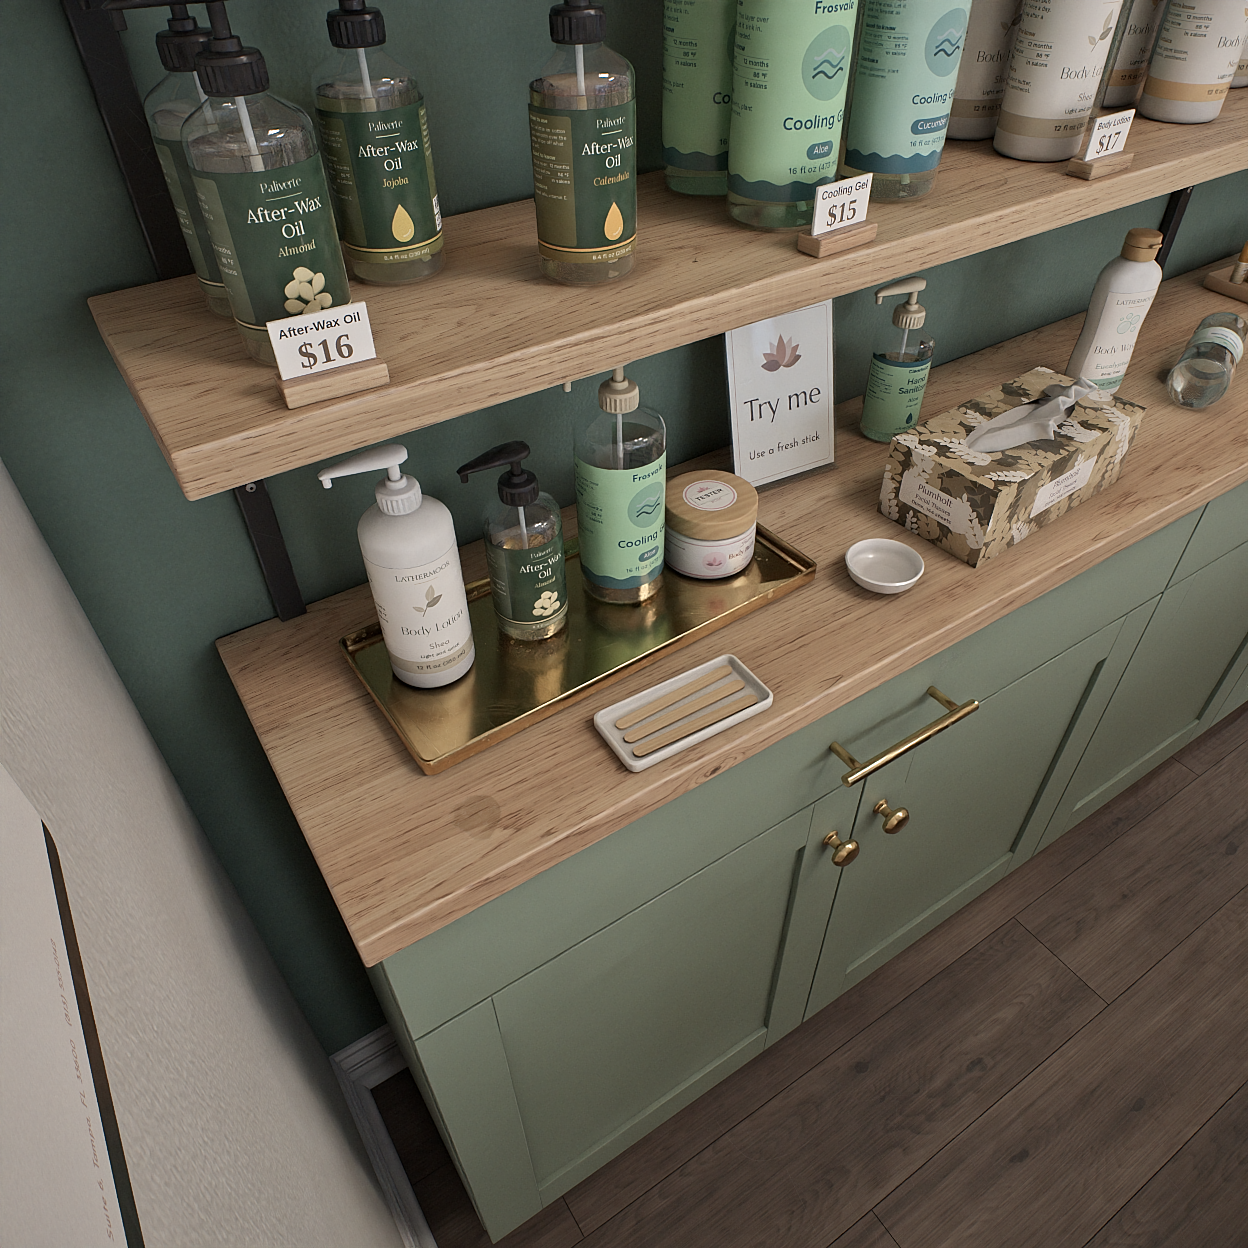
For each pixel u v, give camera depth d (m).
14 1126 0.151
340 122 0.520
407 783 0.675
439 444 0.817
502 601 0.756
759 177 0.618
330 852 0.632
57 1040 0.191
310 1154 0.615
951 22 0.606
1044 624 0.958
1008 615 0.894
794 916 1.038
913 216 0.661
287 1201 0.447
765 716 0.716
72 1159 0.170
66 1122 0.175
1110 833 1.637
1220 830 1.635
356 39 0.505
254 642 0.795
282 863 1.010
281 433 0.459
